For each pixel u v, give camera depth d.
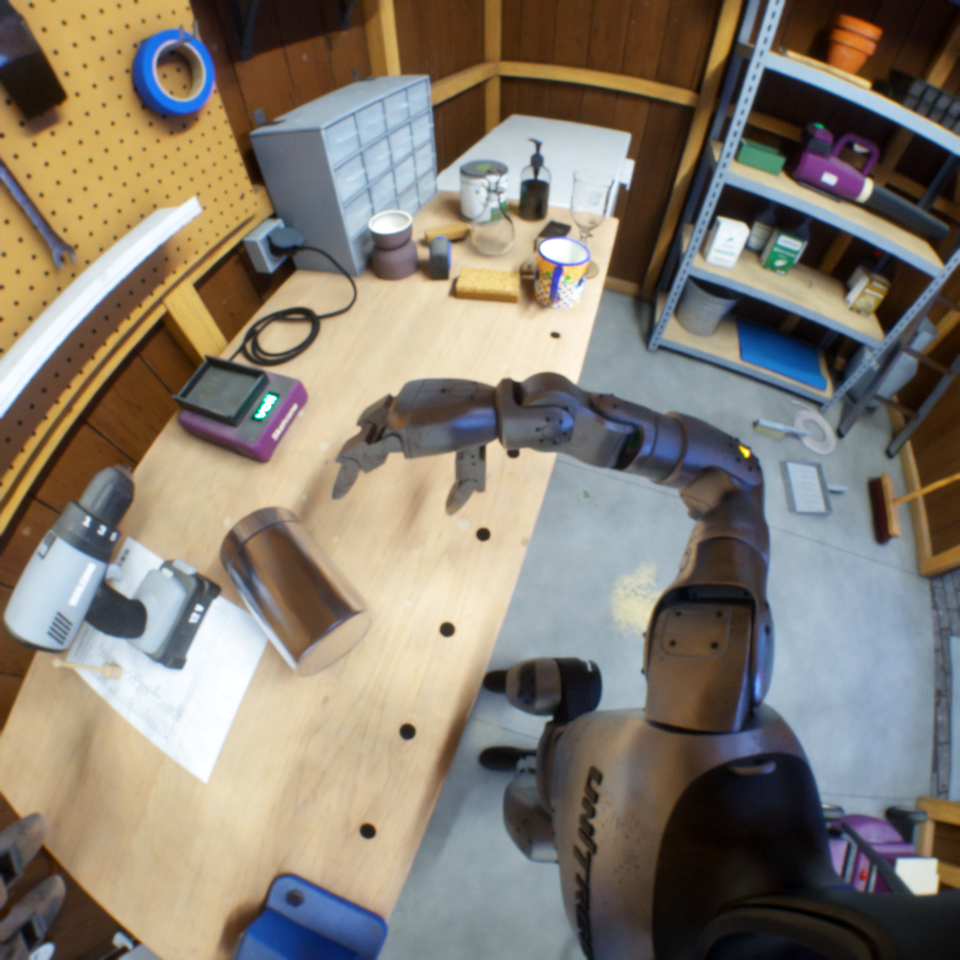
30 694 0.355
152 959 0.532
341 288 0.729
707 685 0.190
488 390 0.322
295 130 0.496
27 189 0.246
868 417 1.657
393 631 0.432
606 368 1.779
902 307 1.389
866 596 1.220
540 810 0.481
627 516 1.431
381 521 0.497
